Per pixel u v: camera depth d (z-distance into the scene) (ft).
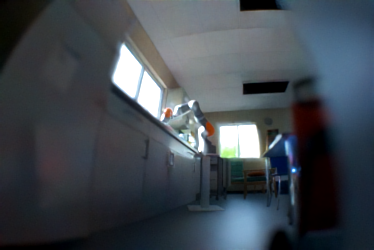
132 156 3.645
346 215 0.517
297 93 1.932
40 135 1.423
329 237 1.679
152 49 8.789
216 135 16.883
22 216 0.943
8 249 0.631
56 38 1.569
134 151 3.745
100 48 2.491
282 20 6.763
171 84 11.578
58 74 1.691
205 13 6.926
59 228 1.389
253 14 6.729
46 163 1.461
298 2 0.880
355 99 0.525
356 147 0.525
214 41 8.687
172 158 6.039
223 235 3.011
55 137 1.649
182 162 7.106
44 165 1.427
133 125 3.790
